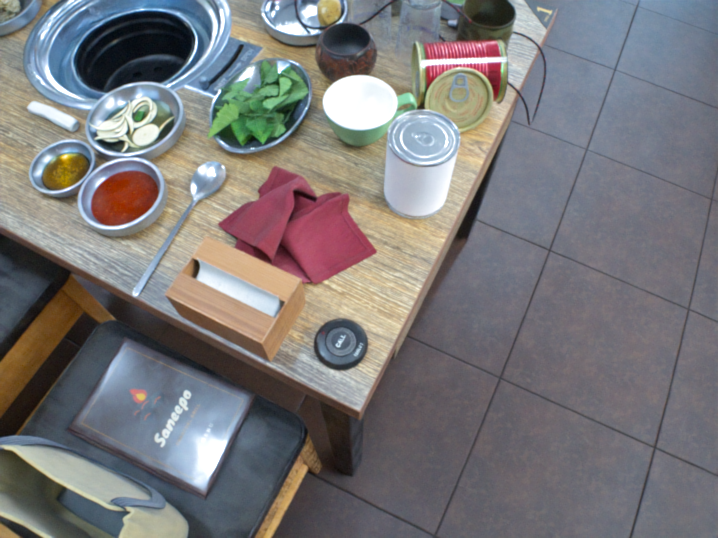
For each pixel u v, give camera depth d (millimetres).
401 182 631
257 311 565
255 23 859
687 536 1160
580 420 1283
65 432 858
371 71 787
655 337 1379
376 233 680
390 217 691
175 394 881
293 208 684
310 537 1167
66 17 890
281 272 586
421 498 1205
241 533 797
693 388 1317
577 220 1541
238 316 562
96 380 898
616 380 1328
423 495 1208
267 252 631
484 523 1180
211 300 570
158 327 1389
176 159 733
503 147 1659
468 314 1409
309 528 1175
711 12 1983
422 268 658
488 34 764
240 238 656
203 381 891
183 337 1377
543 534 1168
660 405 1298
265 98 762
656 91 1780
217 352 1359
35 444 696
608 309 1415
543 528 1174
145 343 933
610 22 1939
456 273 1462
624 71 1821
